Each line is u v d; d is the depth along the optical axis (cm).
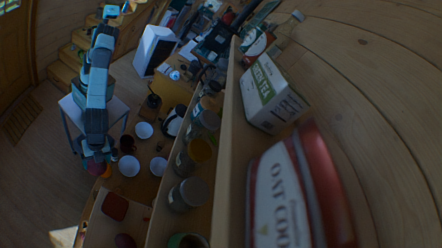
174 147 48.6
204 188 32.5
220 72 73.8
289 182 9.7
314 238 5.8
